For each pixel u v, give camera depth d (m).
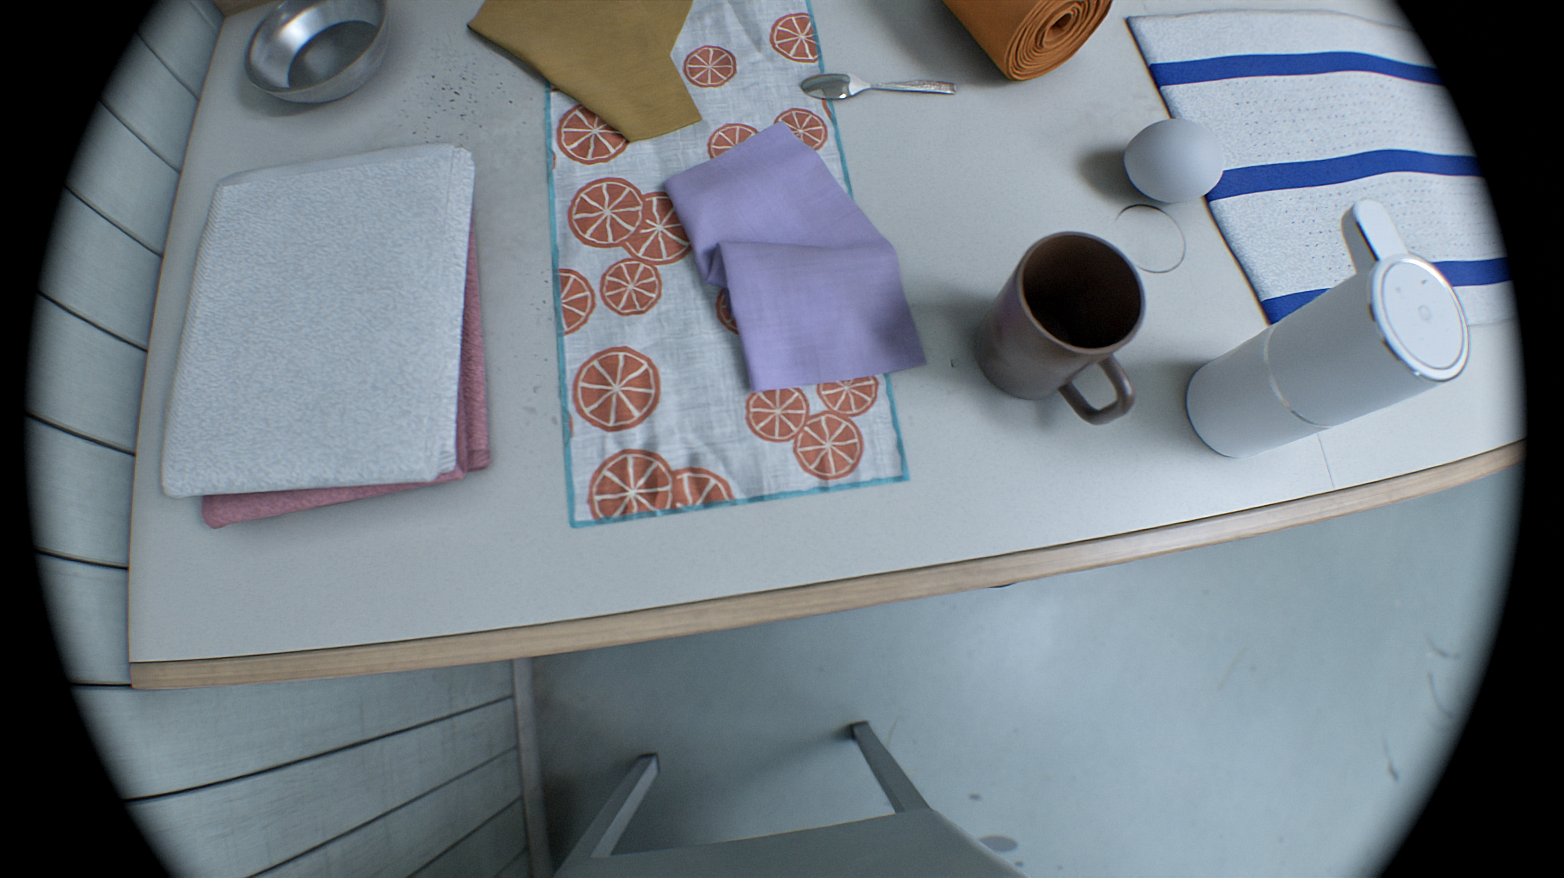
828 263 0.460
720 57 0.540
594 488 0.442
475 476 0.445
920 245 0.495
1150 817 1.186
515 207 0.501
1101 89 0.539
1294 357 0.352
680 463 0.448
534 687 1.246
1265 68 0.548
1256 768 1.207
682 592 0.426
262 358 0.390
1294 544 1.329
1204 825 1.179
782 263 0.457
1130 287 0.390
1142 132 0.473
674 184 0.491
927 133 0.522
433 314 0.402
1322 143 0.527
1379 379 0.306
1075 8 0.473
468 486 0.443
